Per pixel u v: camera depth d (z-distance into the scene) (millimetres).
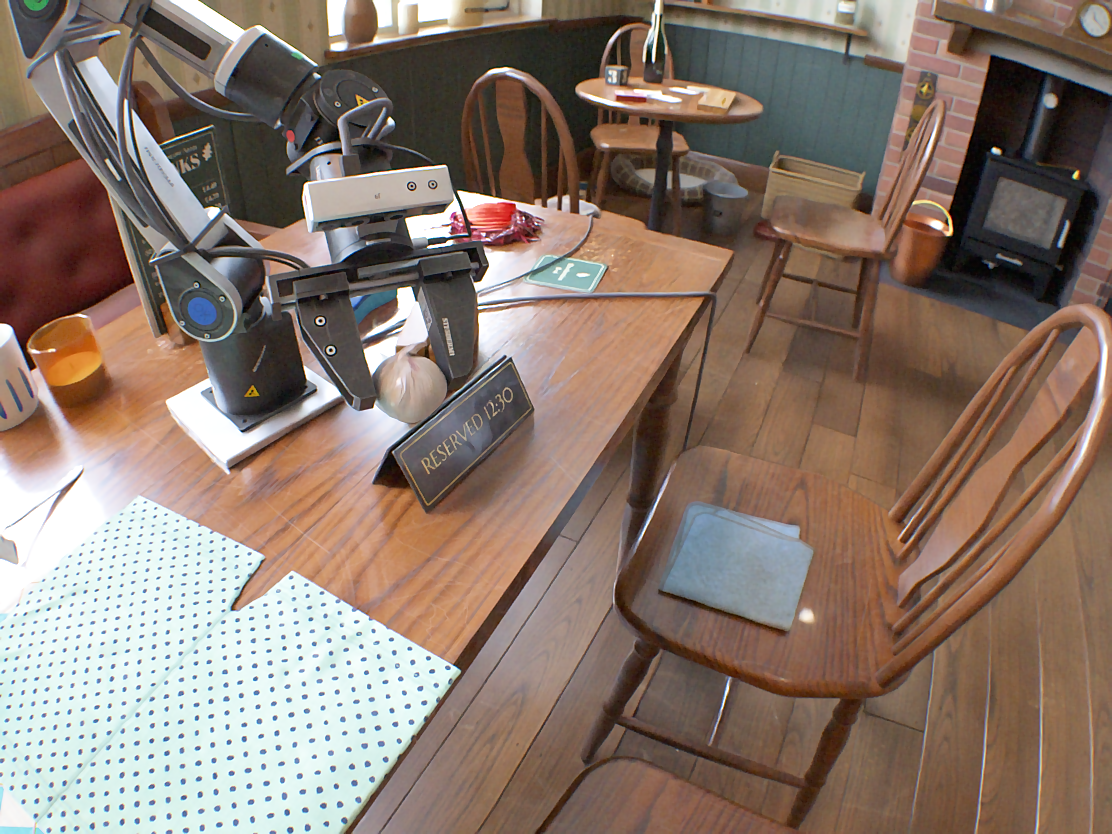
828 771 821
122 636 391
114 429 575
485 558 478
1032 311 2535
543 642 1244
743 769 892
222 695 367
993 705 1096
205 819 303
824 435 1777
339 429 588
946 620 604
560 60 2849
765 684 717
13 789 290
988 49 2131
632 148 2472
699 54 3191
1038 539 507
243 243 541
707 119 1742
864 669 715
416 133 2144
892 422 1836
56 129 1000
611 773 622
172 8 369
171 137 1184
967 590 613
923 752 1033
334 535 488
